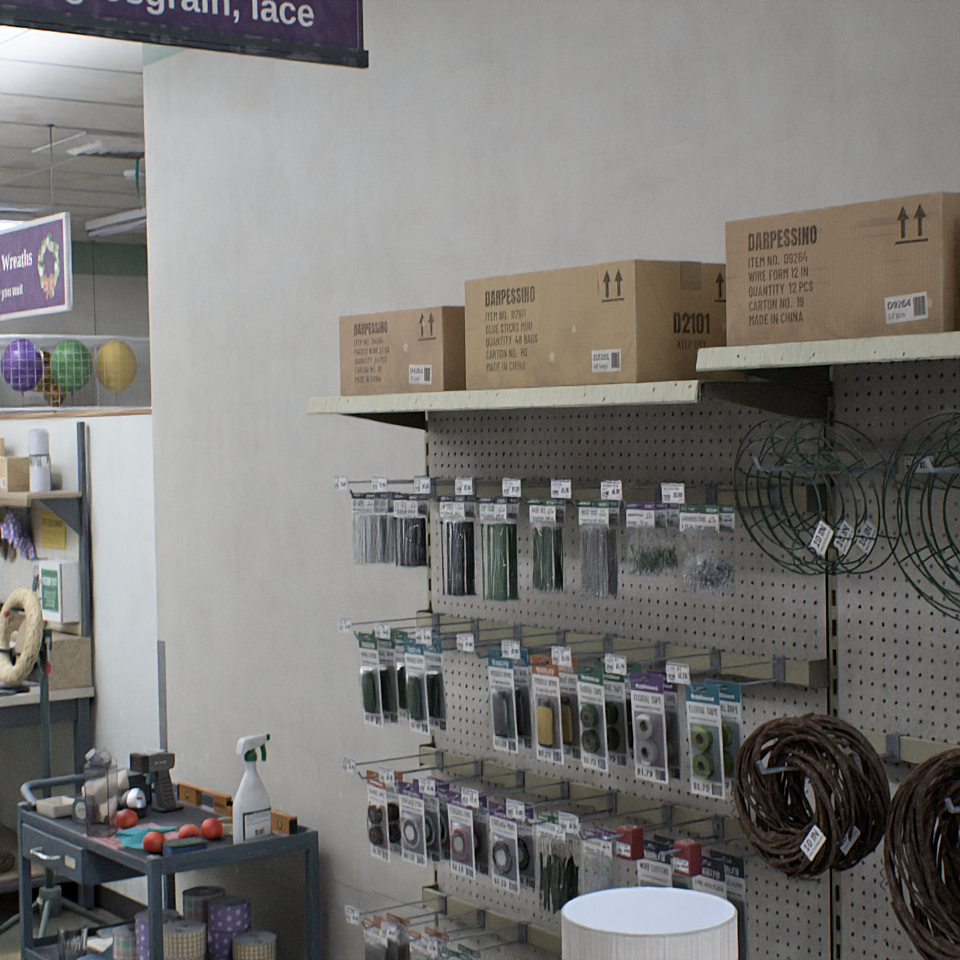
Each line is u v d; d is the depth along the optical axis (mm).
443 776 4046
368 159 4327
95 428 7165
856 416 3022
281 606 4742
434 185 4108
